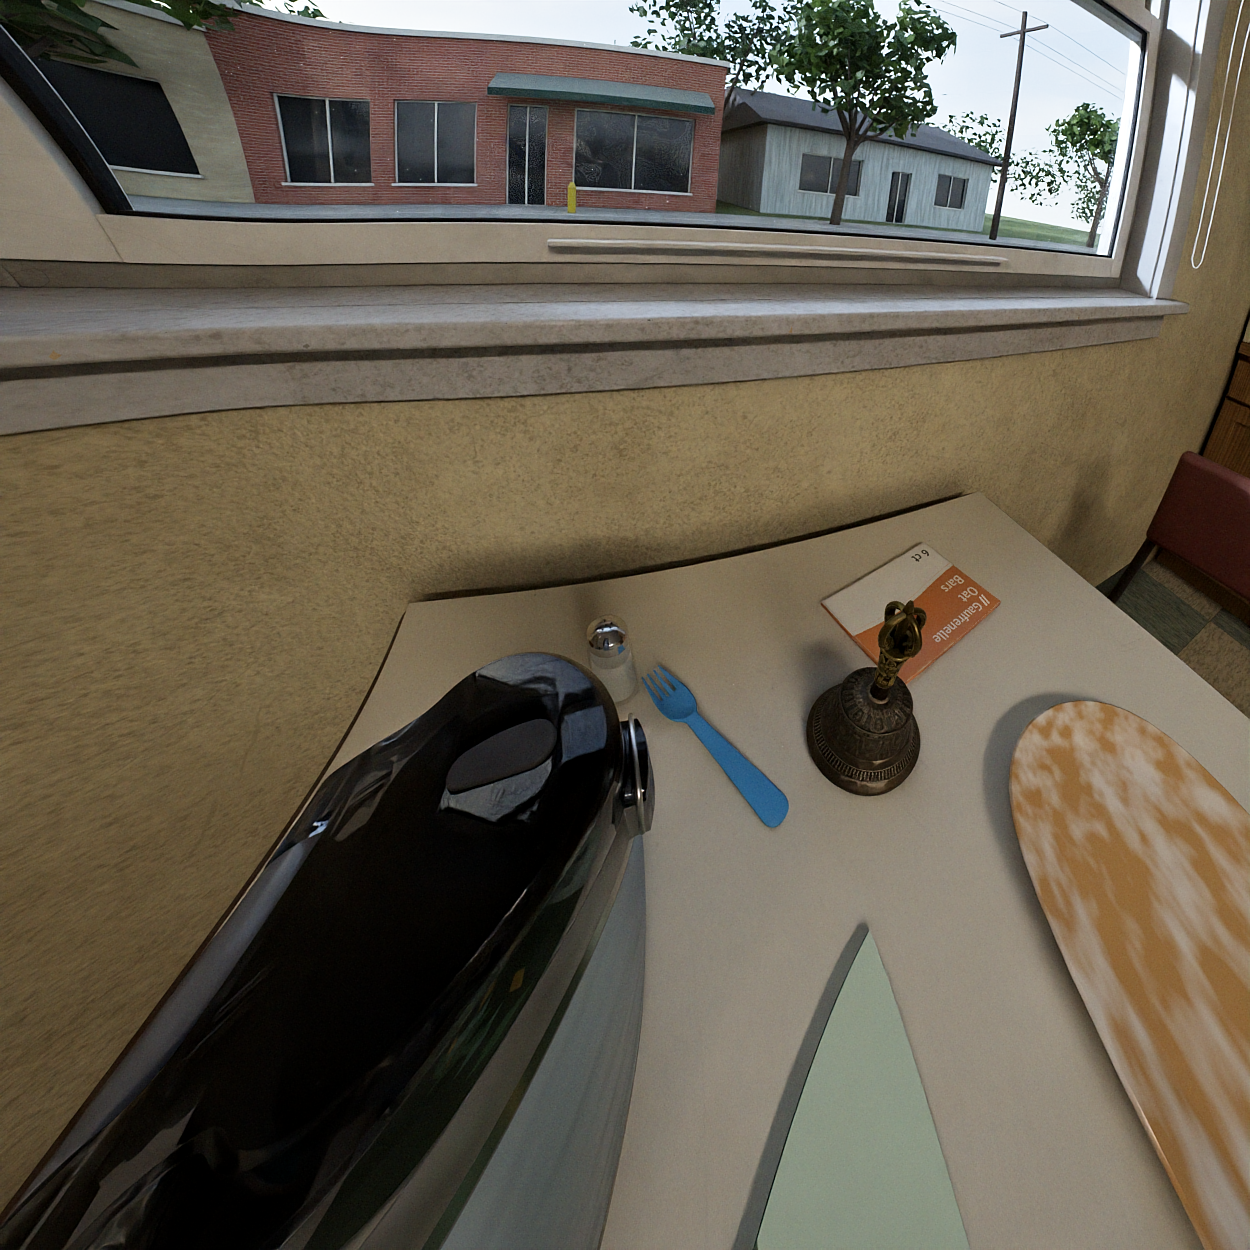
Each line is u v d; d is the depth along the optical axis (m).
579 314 0.353
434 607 0.362
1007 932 0.216
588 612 0.400
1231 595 1.182
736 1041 0.186
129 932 0.381
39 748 0.313
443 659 0.318
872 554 0.527
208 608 0.319
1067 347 0.689
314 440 0.319
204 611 0.319
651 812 0.122
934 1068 0.188
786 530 0.570
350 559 0.355
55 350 0.217
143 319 0.239
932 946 0.209
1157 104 0.739
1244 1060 0.205
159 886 0.377
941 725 0.323
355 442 0.335
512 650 0.342
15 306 0.245
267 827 0.398
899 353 0.539
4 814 0.320
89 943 0.371
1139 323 0.779
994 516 0.609
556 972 0.093
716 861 0.228
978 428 0.671
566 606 0.401
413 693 0.289
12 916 0.345
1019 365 0.668
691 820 0.246
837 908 0.216
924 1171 0.175
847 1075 0.182
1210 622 1.146
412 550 0.380
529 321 0.328
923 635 0.410
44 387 0.244
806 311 0.432
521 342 0.328
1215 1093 0.198
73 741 0.318
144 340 0.225
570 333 0.342
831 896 0.220
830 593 0.464
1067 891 0.225
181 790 0.357
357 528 0.352
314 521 0.333
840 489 0.587
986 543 0.554
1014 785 0.263
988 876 0.232
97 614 0.297
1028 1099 0.189
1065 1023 0.202
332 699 0.384
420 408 0.354
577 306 0.372
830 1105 0.178
